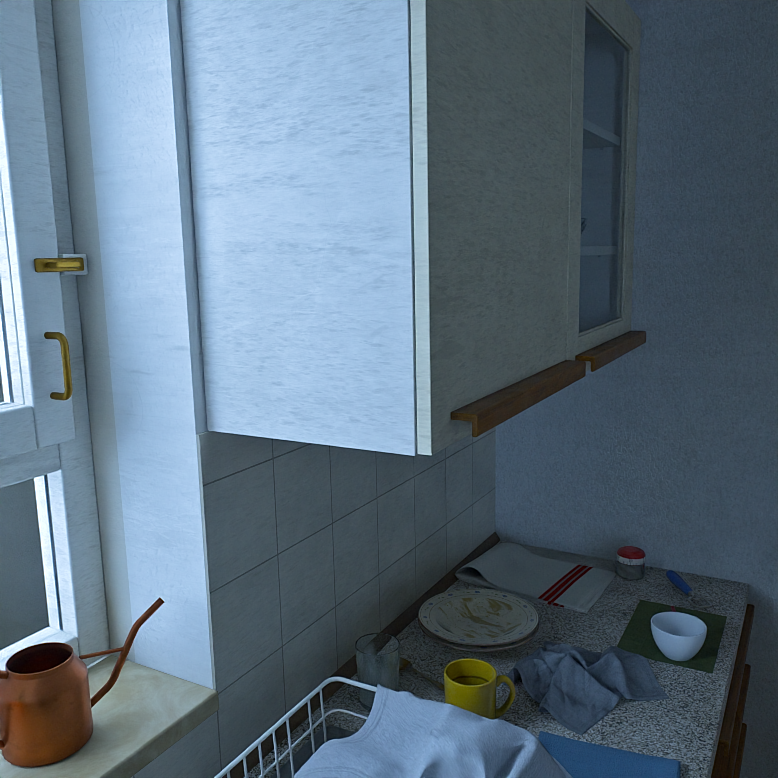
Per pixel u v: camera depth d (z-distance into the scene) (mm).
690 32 1564
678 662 1364
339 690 1303
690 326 1654
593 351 1375
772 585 1657
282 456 1146
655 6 1588
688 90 1583
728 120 1555
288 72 855
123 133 967
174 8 910
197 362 984
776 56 1496
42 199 973
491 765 908
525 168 1047
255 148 894
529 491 1903
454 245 862
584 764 1086
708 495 1692
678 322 1665
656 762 1085
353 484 1332
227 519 1046
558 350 1238
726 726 1255
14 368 988
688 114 1590
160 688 1052
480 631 1450
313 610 1247
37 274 973
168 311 978
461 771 909
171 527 1040
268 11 855
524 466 1899
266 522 1123
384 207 823
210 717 1042
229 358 966
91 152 1000
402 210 813
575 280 1297
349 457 1314
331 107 835
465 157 872
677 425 1701
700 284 1631
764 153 1533
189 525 1022
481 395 961
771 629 1672
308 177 865
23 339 970
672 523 1741
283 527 1160
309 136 855
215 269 954
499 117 953
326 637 1288
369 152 821
